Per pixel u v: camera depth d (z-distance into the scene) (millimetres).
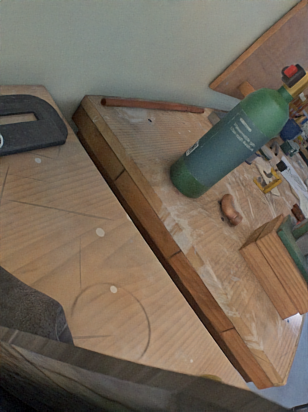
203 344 292
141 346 245
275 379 377
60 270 240
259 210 664
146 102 557
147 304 279
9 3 213
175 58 520
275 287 462
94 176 334
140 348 243
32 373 63
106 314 243
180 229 420
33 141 289
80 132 534
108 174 478
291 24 566
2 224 225
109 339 230
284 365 395
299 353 2070
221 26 484
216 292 409
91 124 472
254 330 396
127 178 455
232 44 578
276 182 724
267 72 822
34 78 353
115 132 452
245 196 651
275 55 718
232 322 404
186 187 460
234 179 663
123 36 381
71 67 382
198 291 431
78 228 278
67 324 200
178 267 442
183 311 303
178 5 369
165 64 522
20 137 279
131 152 448
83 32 328
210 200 525
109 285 264
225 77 692
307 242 442
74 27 309
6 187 247
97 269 266
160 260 496
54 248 248
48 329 172
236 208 581
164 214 429
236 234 519
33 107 323
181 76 604
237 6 437
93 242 281
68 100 453
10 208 239
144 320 265
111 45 386
